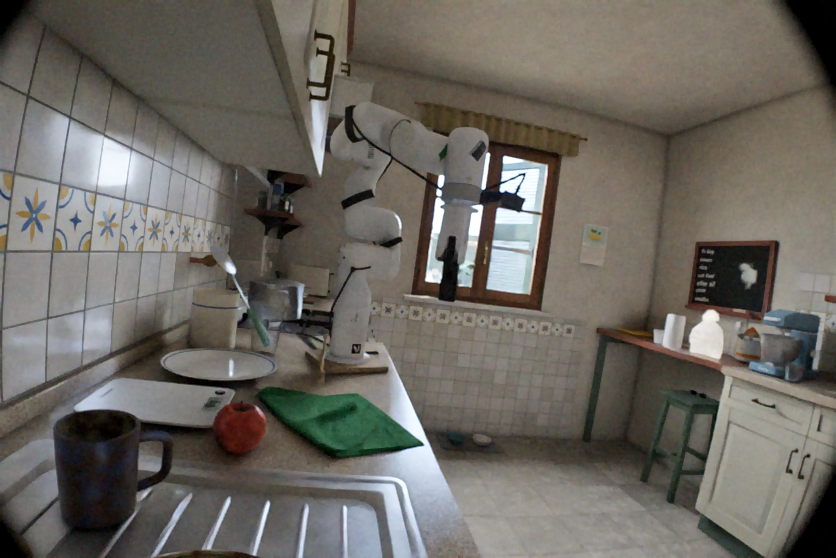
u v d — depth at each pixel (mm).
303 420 667
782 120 2124
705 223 2699
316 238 2755
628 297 3140
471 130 714
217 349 999
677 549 1773
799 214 2005
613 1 1711
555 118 2964
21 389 501
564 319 3060
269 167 1320
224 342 1045
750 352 2080
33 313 521
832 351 1723
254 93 670
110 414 407
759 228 2269
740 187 2428
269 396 762
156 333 975
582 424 3144
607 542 1824
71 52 512
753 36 1667
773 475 1559
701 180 2763
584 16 1868
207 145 1099
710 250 2622
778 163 2155
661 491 2374
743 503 1679
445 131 2881
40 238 520
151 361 877
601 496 2273
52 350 571
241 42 492
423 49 2448
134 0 401
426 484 544
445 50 2425
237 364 938
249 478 489
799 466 1438
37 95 463
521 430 3058
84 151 594
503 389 3016
